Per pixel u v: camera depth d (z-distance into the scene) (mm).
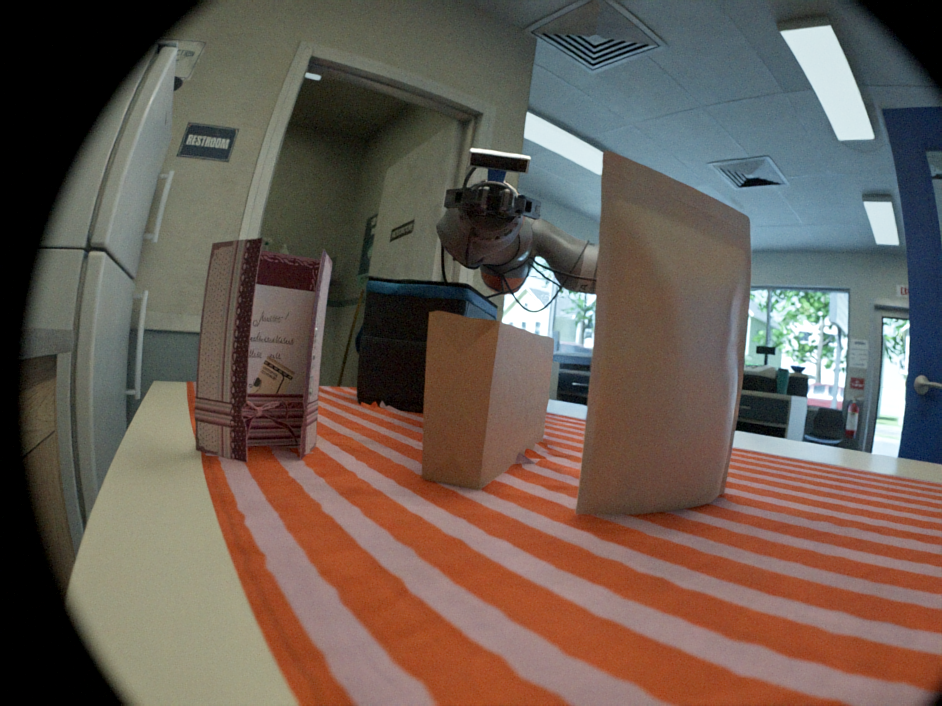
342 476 395
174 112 995
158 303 1126
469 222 661
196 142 1094
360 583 208
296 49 1244
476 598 213
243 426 373
